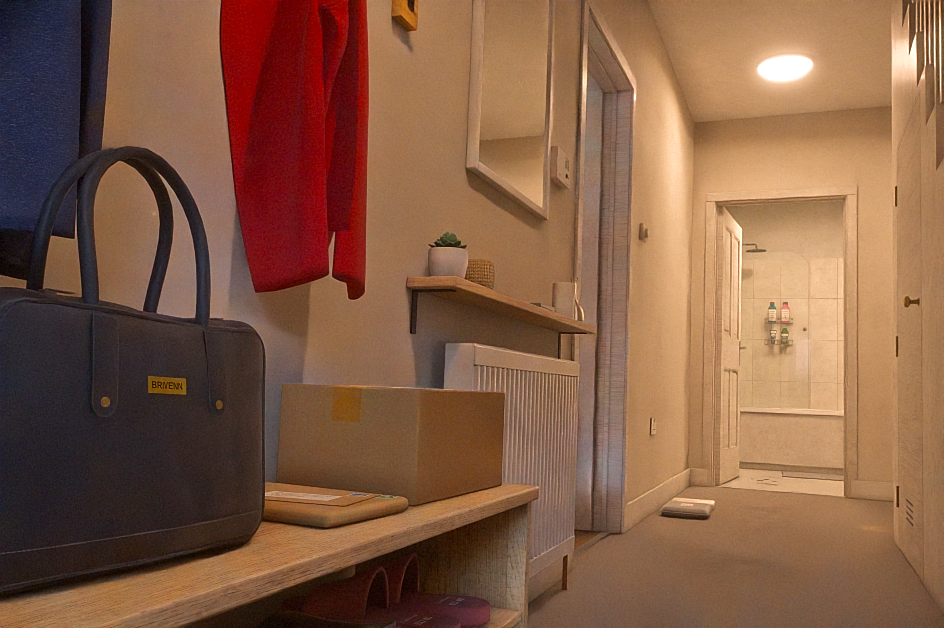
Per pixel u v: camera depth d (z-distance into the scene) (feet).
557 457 7.533
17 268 2.317
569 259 9.112
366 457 3.529
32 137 2.195
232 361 2.360
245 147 3.772
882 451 17.269
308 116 3.635
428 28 5.666
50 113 2.229
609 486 11.841
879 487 17.183
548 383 7.276
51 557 1.820
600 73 11.601
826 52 15.264
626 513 11.891
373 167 4.951
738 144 18.994
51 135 2.223
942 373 7.936
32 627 1.592
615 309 12.055
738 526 12.870
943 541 7.832
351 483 3.547
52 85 2.240
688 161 18.478
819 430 23.182
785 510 15.011
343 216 3.764
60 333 1.863
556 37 8.593
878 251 17.663
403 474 3.448
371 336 4.938
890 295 17.494
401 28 5.287
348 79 3.839
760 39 14.830
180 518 2.128
